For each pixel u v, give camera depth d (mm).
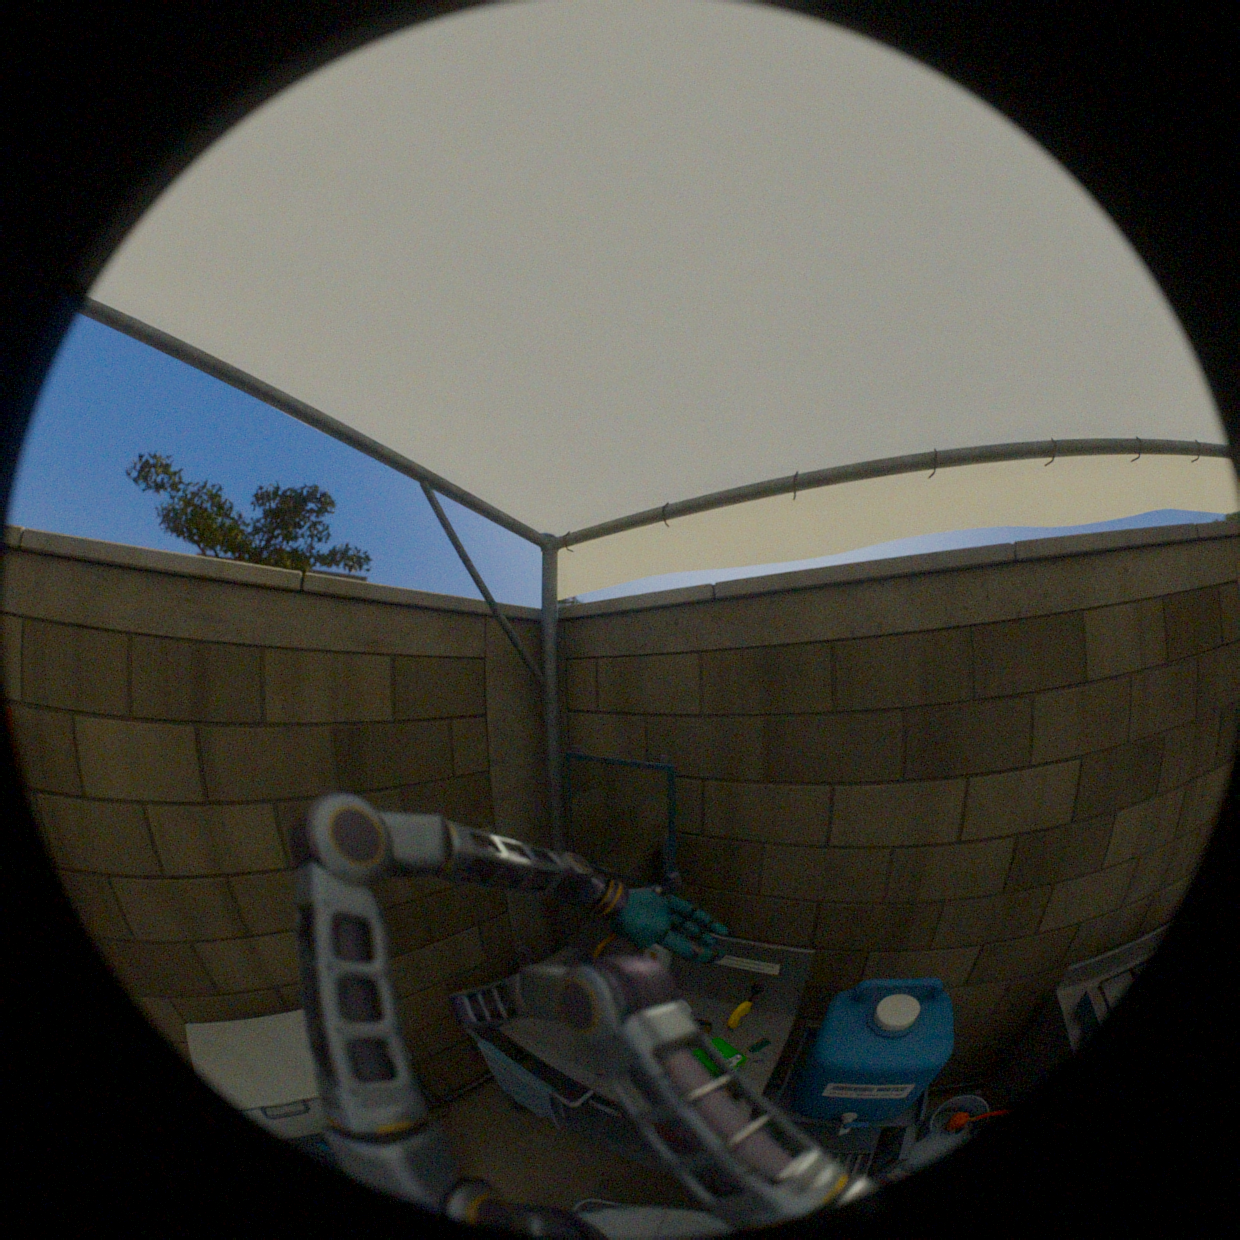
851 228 266
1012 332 292
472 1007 377
